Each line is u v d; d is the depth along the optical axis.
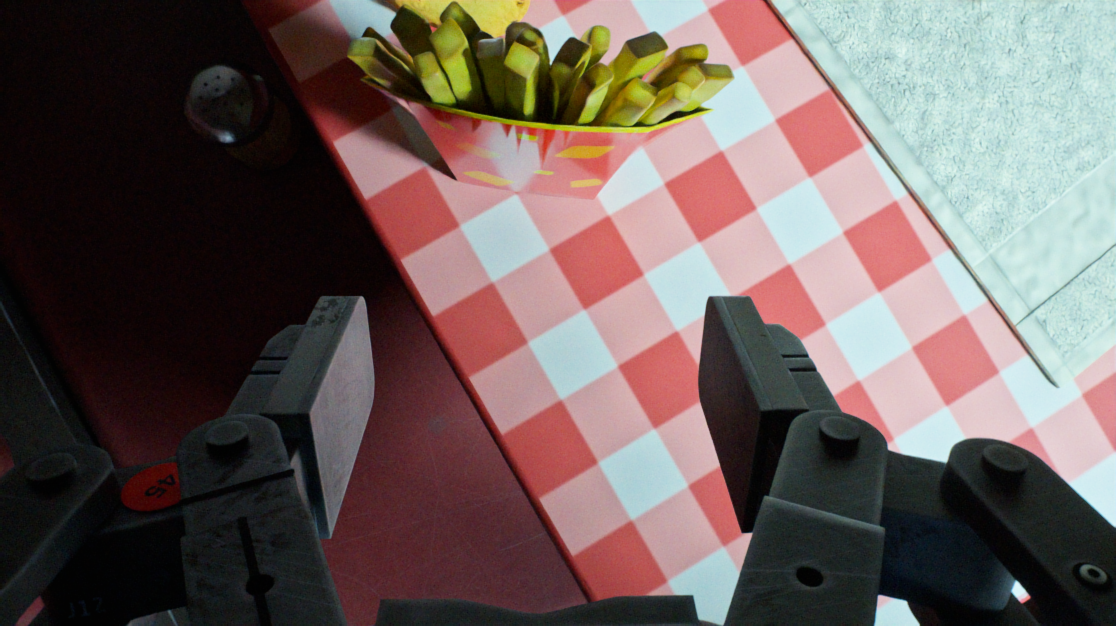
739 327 0.125
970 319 0.387
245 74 0.561
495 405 0.372
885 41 0.391
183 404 0.642
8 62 0.655
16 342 0.634
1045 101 0.393
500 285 0.376
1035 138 0.391
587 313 0.378
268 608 0.068
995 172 0.389
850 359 0.382
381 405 0.650
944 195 0.387
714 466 0.375
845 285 0.385
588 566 0.369
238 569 0.071
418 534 0.644
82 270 0.646
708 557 0.372
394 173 0.378
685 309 0.380
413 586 0.641
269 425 0.099
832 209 0.387
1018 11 0.396
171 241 0.651
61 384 0.657
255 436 0.097
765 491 0.109
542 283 0.378
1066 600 0.077
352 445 0.127
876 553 0.074
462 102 0.267
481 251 0.377
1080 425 0.386
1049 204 0.389
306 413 0.103
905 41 0.391
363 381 0.136
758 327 0.125
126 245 0.649
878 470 0.093
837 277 0.385
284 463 0.092
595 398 0.375
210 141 0.568
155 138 0.657
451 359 0.374
